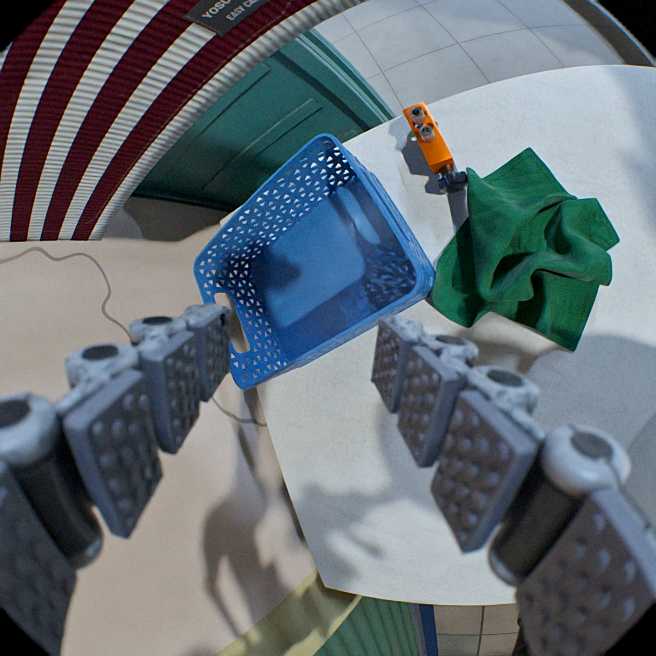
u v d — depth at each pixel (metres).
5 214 0.122
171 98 0.118
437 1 0.783
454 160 0.320
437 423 0.056
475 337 0.337
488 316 0.326
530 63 0.684
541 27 0.565
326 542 0.497
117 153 0.141
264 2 0.074
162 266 0.511
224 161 0.521
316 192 0.389
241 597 0.435
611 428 0.243
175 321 0.069
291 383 0.491
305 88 0.392
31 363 0.283
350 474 0.450
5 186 0.099
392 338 0.085
